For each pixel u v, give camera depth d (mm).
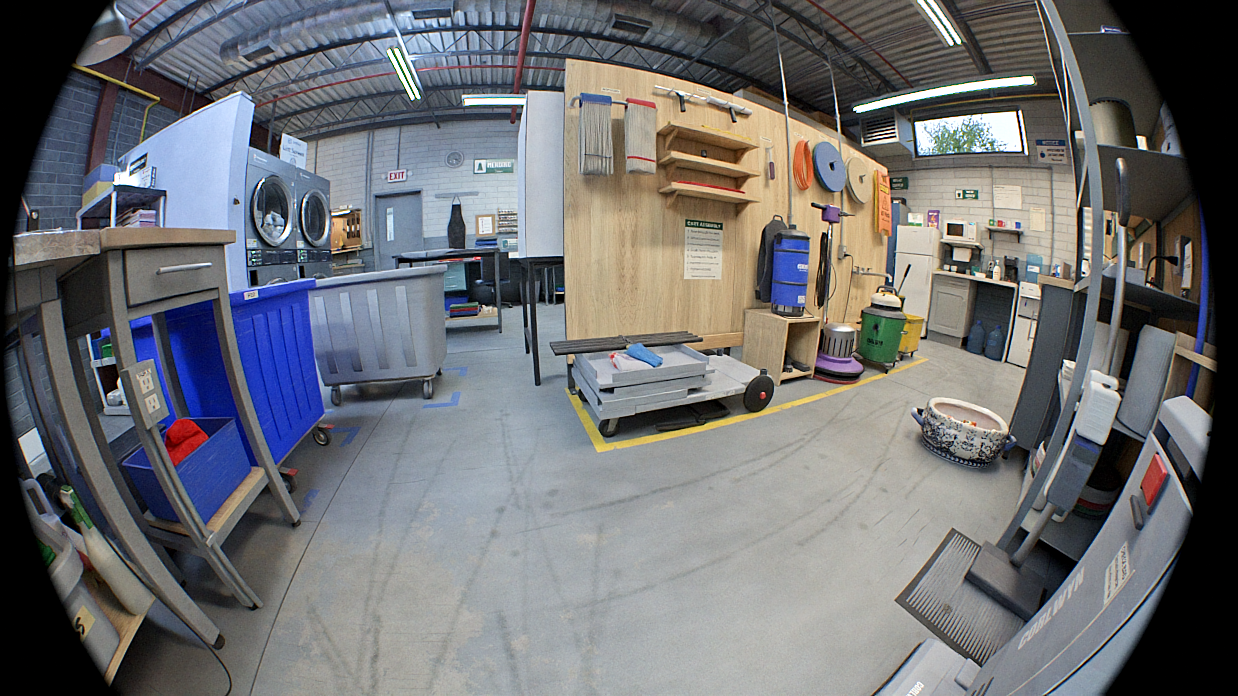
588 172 1467
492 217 5107
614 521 890
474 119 4511
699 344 2042
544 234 1700
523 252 1769
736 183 1865
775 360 1868
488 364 2303
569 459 1206
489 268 4463
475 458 1180
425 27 2183
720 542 784
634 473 1122
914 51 1744
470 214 4986
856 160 2110
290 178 2101
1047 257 1495
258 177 1602
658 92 1566
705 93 1647
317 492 829
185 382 492
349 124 3783
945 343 2770
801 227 2127
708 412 1576
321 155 3751
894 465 981
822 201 2145
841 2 1563
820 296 2076
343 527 716
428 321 1575
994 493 637
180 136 835
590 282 1744
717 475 1088
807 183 2029
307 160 3667
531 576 683
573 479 1087
